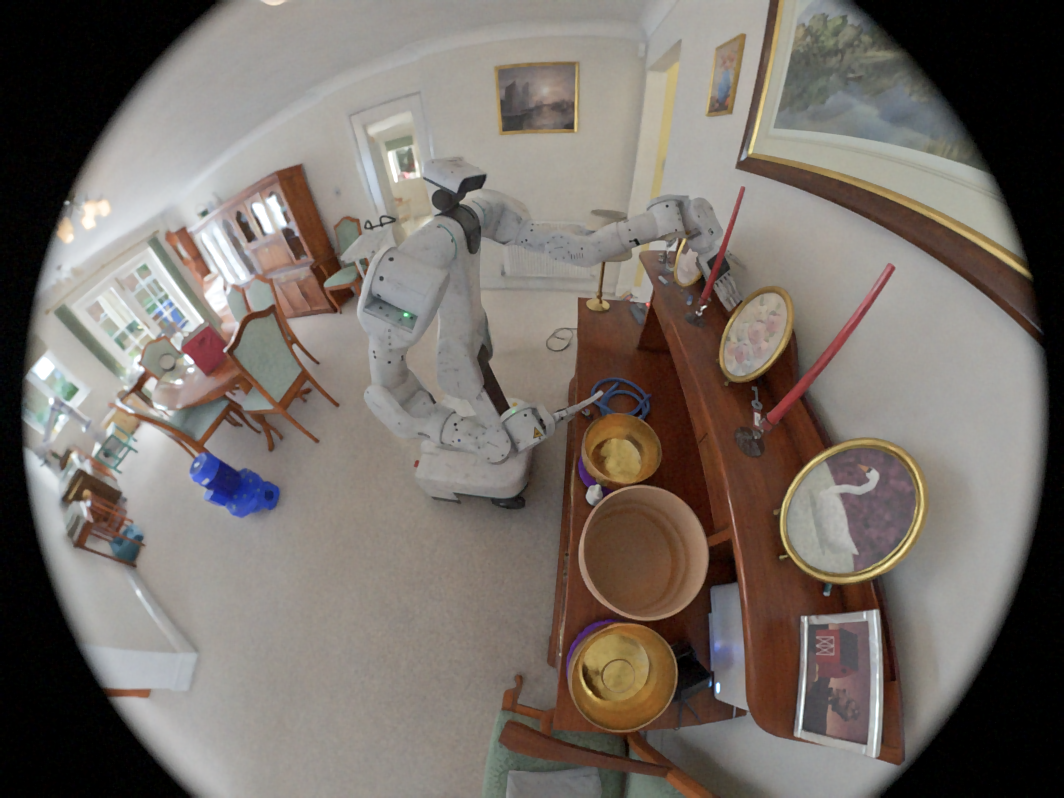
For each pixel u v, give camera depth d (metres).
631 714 0.334
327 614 1.032
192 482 1.452
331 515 1.391
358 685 0.830
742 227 0.621
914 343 0.192
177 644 0.612
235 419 1.915
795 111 0.283
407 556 1.268
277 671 0.782
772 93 0.319
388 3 0.514
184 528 1.185
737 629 0.394
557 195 2.117
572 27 0.965
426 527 1.372
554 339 2.341
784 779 0.165
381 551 1.277
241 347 1.035
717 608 0.474
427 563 1.250
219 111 0.719
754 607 0.262
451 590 1.168
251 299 1.652
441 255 0.449
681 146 0.925
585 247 0.626
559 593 1.052
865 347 0.285
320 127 1.590
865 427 0.286
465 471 1.178
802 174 0.329
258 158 1.675
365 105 1.443
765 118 0.379
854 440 0.226
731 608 0.433
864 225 0.241
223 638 0.803
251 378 1.151
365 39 0.781
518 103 1.487
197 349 1.096
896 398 0.228
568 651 0.475
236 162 1.624
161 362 1.231
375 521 1.383
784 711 0.164
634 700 0.365
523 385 2.007
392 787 0.529
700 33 0.471
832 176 0.262
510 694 0.672
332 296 2.749
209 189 1.771
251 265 2.561
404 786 0.542
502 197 0.651
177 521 1.207
